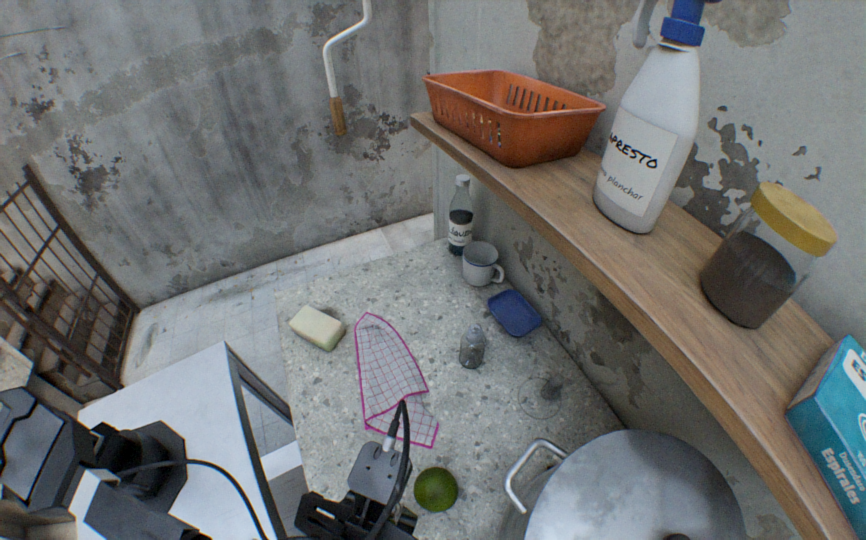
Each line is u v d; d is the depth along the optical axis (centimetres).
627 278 23.1
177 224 159.7
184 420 50.8
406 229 231.7
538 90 42.7
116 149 115.3
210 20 102.4
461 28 57.1
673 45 16.7
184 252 173.2
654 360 41.1
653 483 21.0
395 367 60.7
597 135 39.0
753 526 24.9
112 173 121.0
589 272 25.5
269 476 101.9
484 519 41.3
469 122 38.3
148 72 102.5
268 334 167.5
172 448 45.7
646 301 21.4
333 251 216.6
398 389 56.4
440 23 63.2
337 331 63.7
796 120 15.8
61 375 106.9
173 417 51.0
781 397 14.3
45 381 97.8
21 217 98.5
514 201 32.7
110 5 72.8
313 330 63.1
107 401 51.3
